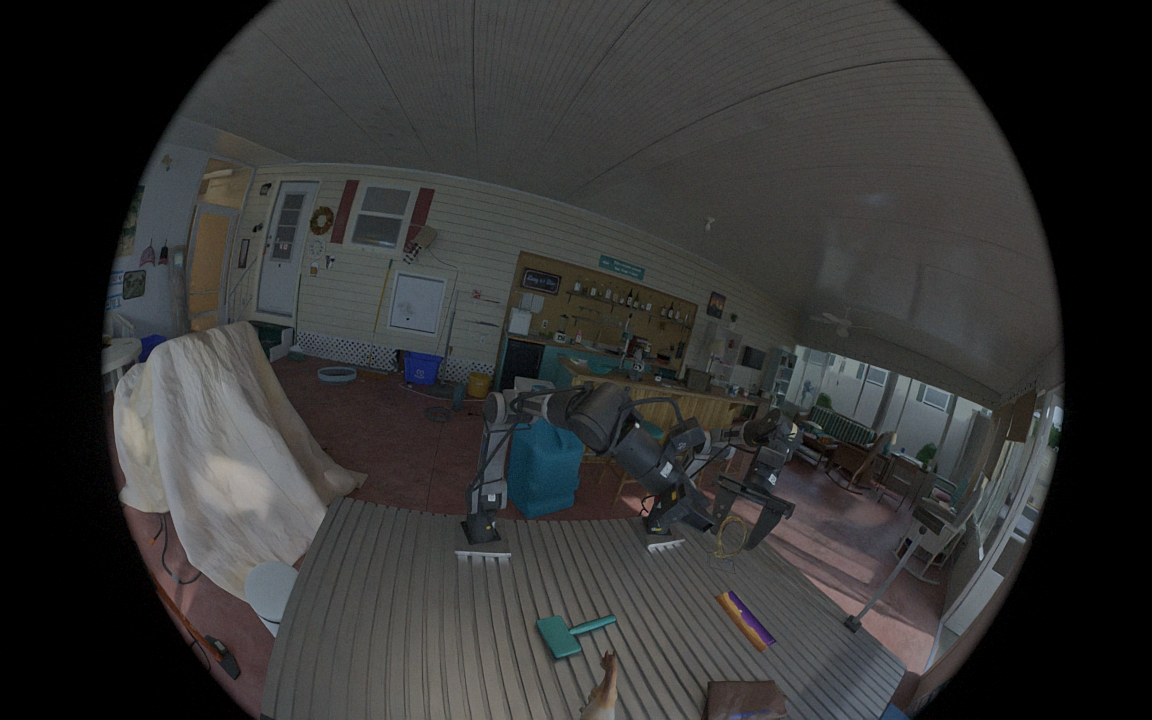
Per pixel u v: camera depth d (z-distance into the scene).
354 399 2.740
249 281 2.654
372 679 0.235
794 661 0.379
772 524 0.370
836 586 1.408
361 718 0.146
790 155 1.127
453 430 2.860
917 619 0.717
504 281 4.144
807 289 3.940
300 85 0.755
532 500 1.887
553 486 1.968
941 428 3.429
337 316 3.425
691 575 0.720
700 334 5.459
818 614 0.517
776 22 0.362
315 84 0.821
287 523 0.917
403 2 0.413
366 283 3.477
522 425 2.058
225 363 0.687
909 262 1.303
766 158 1.280
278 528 0.868
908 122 0.377
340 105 1.219
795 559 1.797
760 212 2.102
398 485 1.803
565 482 2.037
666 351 5.270
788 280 3.988
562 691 0.341
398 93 1.230
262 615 0.319
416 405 3.134
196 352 0.519
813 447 4.799
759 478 0.414
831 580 1.487
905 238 1.097
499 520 0.788
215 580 0.374
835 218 1.503
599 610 0.565
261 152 1.657
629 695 0.343
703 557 0.806
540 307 4.292
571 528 0.871
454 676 0.316
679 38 0.635
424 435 2.584
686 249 4.854
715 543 0.890
